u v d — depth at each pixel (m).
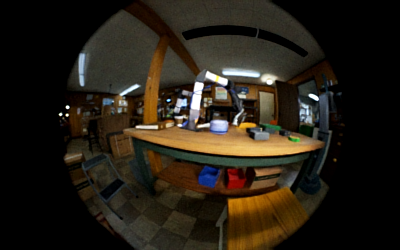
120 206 0.226
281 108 1.548
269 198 0.206
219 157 0.353
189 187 0.606
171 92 3.525
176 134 0.432
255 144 0.279
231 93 0.622
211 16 0.411
